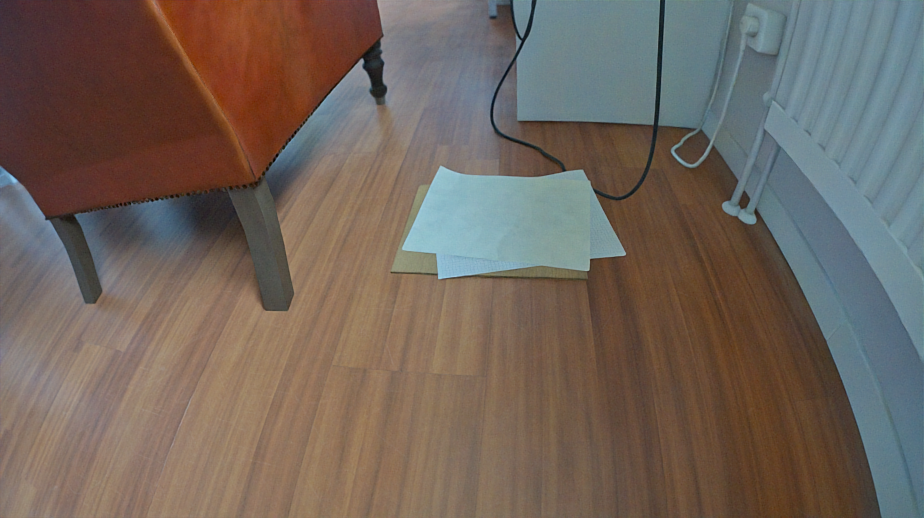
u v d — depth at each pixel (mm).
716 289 506
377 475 381
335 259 614
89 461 373
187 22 295
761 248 551
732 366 422
